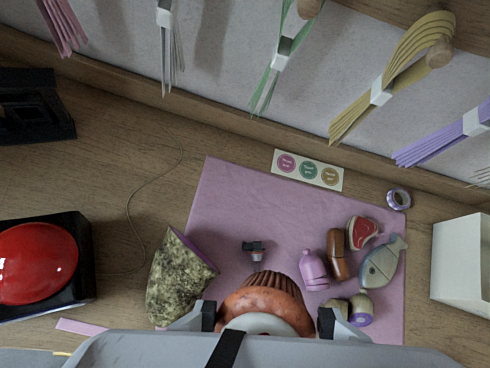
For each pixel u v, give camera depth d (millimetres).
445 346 578
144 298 478
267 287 221
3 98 452
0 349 1147
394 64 333
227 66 464
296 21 374
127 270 483
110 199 508
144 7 402
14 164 490
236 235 541
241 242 540
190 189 546
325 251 574
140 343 168
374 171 630
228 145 590
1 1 457
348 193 625
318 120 538
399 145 560
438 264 604
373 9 326
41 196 485
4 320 376
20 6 454
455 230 594
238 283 518
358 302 525
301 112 527
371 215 622
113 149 534
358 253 590
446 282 574
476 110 387
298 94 488
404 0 313
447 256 591
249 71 464
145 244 501
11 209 471
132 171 530
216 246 527
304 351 168
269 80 472
